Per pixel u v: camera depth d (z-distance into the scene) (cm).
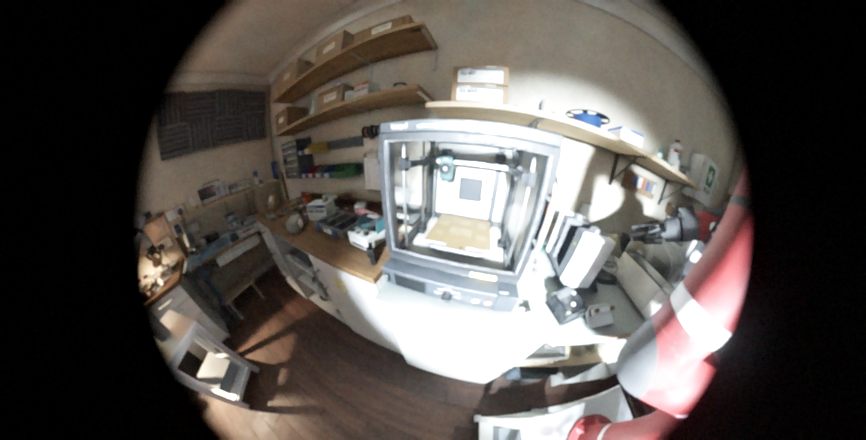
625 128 31.2
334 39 39.5
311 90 72.5
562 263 44.8
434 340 45.4
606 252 31.6
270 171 118.6
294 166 96.0
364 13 41.1
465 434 40.7
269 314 81.5
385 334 69.0
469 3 33.6
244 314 67.3
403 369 77.7
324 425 30.8
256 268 109.8
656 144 33.6
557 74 42.8
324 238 62.0
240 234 73.5
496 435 29.8
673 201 37.6
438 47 50.6
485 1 31.3
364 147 85.4
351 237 57.6
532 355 47.2
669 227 17.0
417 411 53.1
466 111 51.7
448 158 49.1
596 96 40.2
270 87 77.9
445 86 60.3
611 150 46.5
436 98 64.1
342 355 77.0
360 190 100.1
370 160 85.7
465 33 44.1
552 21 28.3
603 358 35.6
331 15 36.0
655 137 32.5
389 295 40.1
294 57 59.0
